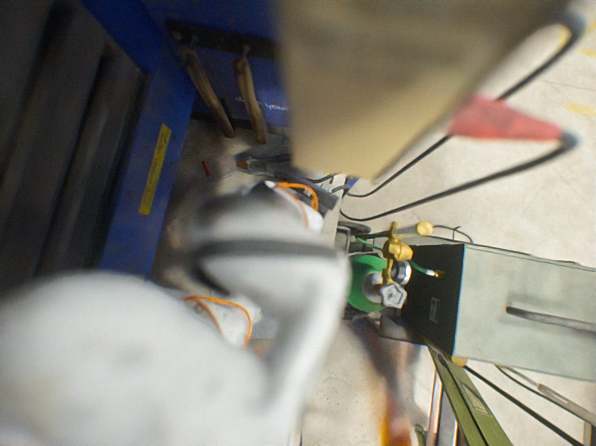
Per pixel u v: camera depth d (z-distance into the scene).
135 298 0.137
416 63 0.100
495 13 0.076
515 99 1.761
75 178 0.369
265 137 0.671
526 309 0.627
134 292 0.141
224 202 0.186
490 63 0.094
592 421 0.840
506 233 1.648
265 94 0.596
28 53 0.277
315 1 0.083
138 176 0.465
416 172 1.687
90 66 0.350
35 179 0.307
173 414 0.108
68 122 0.334
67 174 0.381
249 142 0.746
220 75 0.556
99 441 0.101
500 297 0.630
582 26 0.235
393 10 0.081
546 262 0.646
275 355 0.146
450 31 0.084
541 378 1.544
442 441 1.185
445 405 1.203
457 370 1.156
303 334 0.147
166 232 0.711
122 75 0.407
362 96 0.127
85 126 0.376
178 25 0.429
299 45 0.102
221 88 0.605
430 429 1.171
